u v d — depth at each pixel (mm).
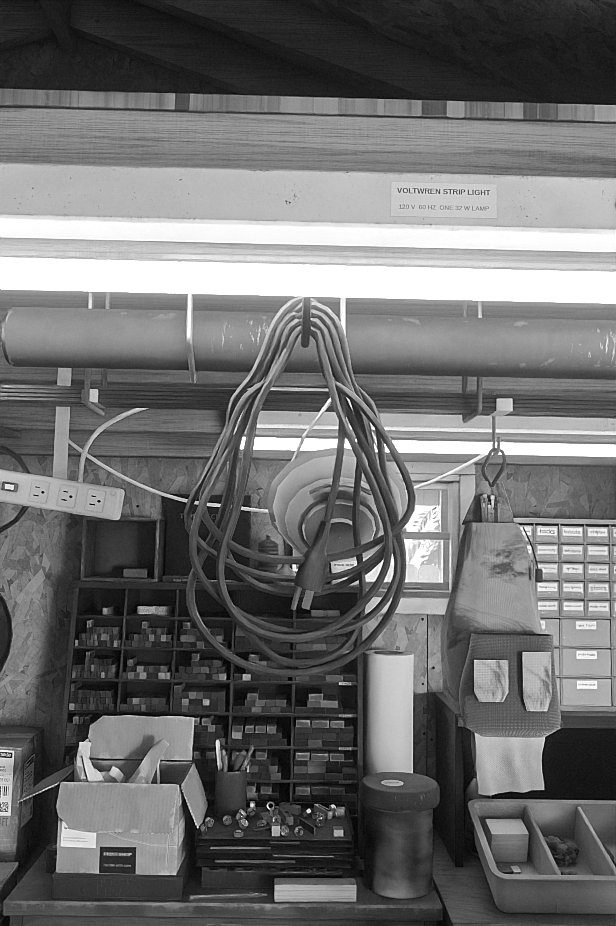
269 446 1943
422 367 839
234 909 1737
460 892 1868
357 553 717
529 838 1957
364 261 773
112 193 719
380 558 742
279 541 2358
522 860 1927
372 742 2128
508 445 1952
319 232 736
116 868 1759
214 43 2411
